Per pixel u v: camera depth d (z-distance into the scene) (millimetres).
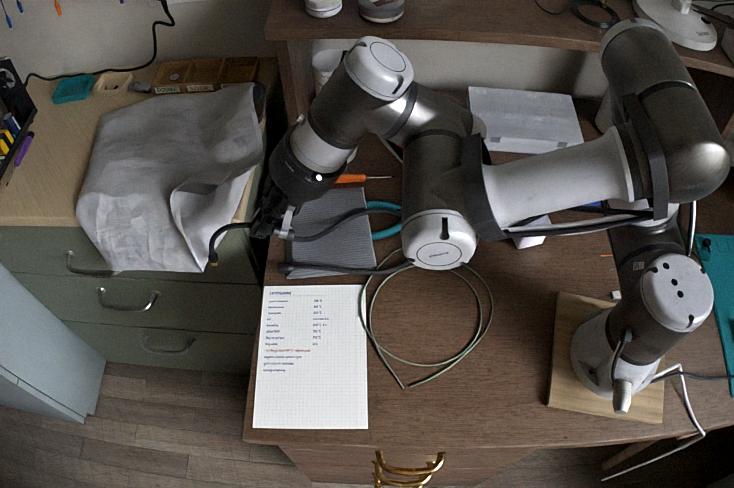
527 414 625
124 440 1339
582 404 616
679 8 636
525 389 644
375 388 655
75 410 1262
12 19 842
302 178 521
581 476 1240
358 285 739
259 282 923
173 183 749
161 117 834
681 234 548
